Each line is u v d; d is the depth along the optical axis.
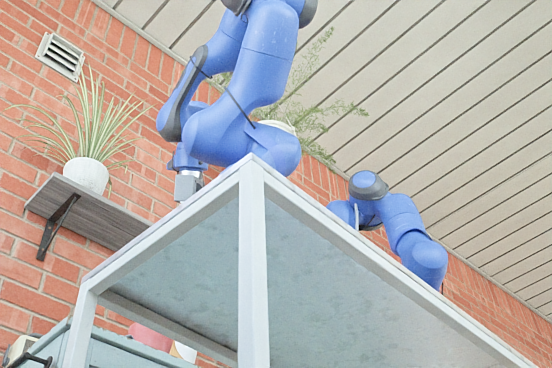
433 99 3.111
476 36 2.853
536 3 2.740
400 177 3.506
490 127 3.256
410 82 3.030
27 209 1.821
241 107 1.219
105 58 2.508
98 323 1.775
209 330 1.168
